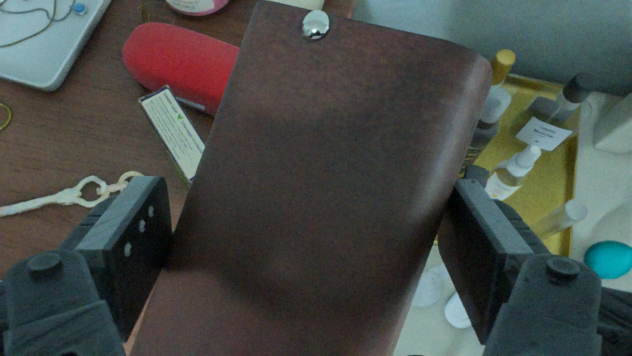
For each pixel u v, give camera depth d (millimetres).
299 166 109
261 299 109
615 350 79
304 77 111
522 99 591
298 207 108
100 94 473
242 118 116
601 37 543
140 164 445
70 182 437
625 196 548
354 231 103
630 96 515
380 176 102
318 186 107
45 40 491
